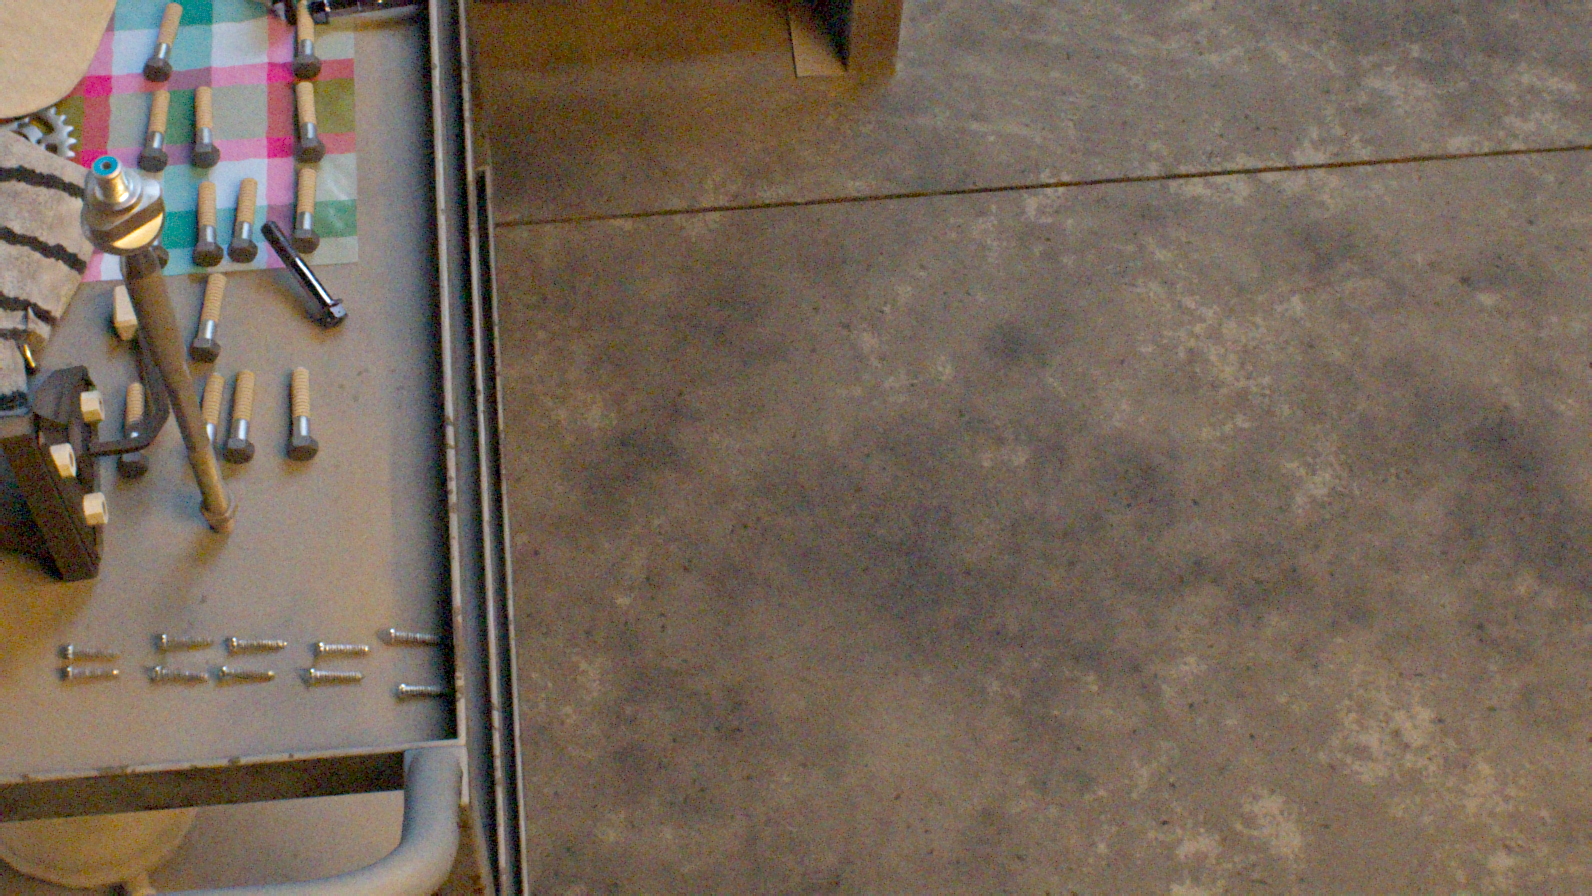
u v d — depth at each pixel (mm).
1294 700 2125
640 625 2165
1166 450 2258
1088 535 2211
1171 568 2193
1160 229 2391
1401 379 2299
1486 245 2380
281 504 1253
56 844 1416
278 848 1513
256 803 1529
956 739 2106
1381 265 2368
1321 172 2427
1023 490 2236
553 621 2167
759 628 2163
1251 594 2179
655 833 2061
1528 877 2039
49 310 1296
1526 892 2032
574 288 2356
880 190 2417
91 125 1382
